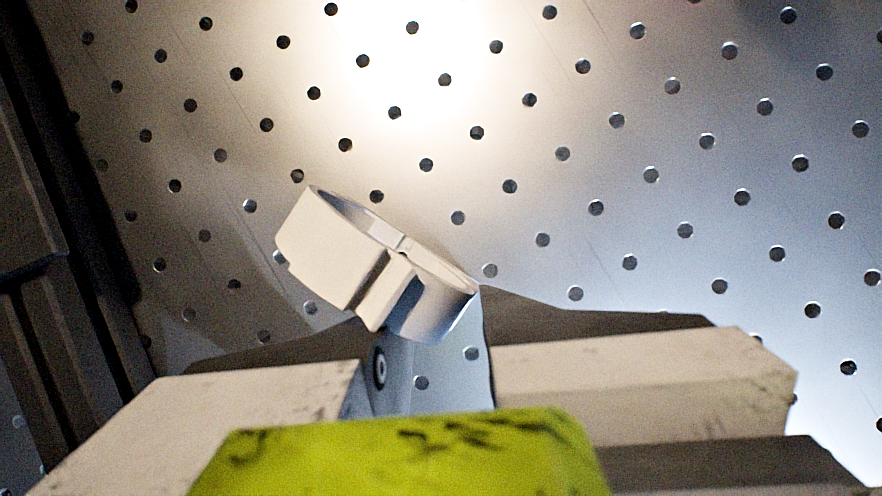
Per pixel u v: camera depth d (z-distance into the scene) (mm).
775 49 147
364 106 160
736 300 150
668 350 54
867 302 147
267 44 163
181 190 167
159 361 170
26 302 141
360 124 160
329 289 79
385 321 84
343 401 54
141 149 168
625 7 151
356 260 78
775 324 149
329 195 114
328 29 161
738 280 150
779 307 149
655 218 152
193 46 165
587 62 154
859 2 144
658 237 152
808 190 147
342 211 123
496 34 155
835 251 147
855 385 148
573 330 66
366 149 160
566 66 153
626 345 56
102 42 169
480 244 158
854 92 145
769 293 149
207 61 165
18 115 159
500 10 155
